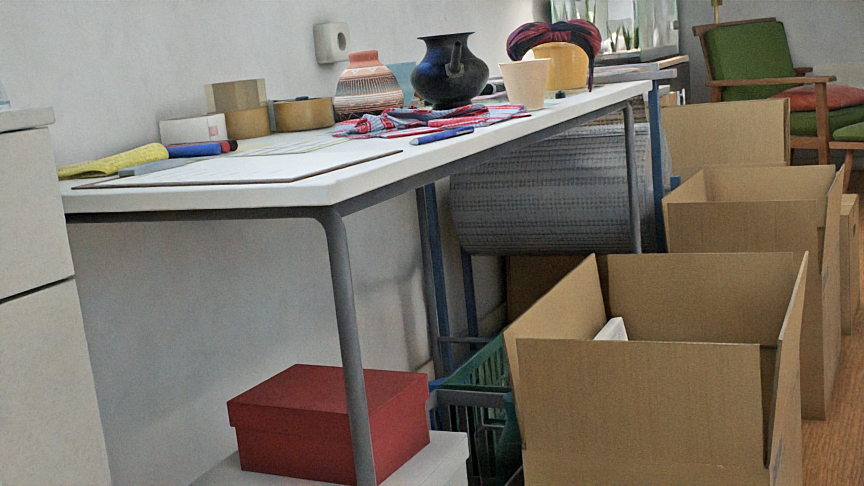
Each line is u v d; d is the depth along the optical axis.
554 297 1.529
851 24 5.190
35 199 0.941
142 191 1.060
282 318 2.021
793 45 5.331
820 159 4.403
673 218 2.190
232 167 1.166
